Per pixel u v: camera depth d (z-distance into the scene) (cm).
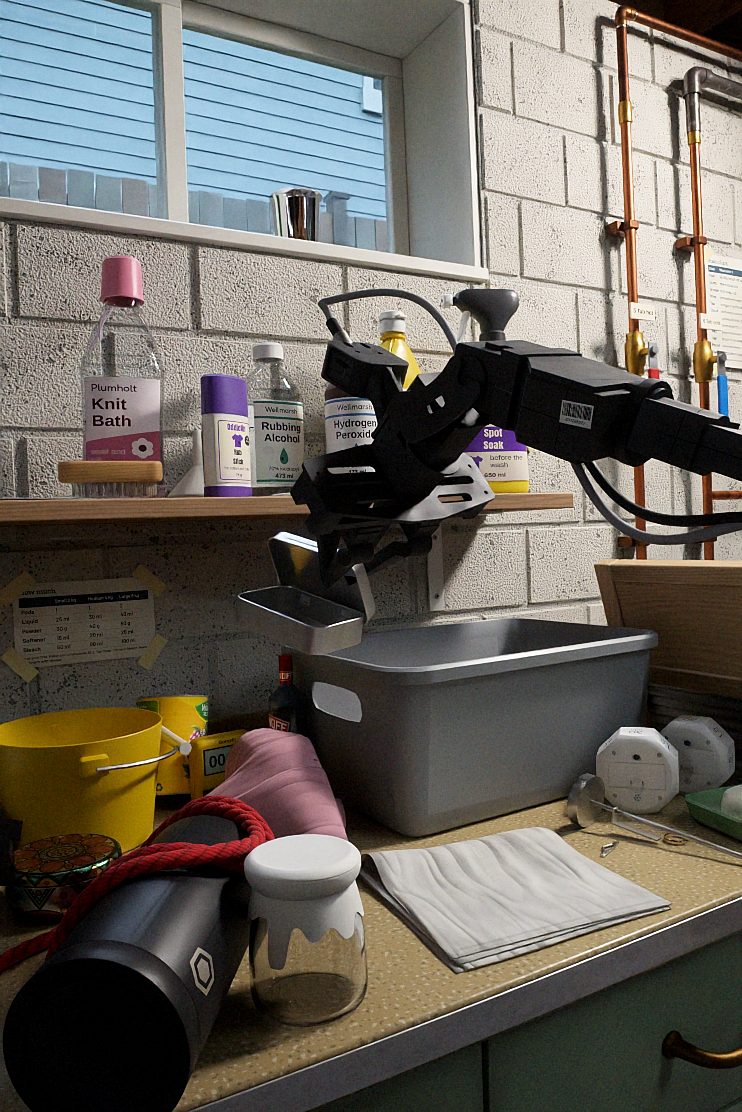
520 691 79.9
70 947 39.3
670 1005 61.1
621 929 56.9
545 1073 55.0
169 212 110.7
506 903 60.8
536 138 123.1
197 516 80.2
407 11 119.2
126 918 41.7
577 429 40.9
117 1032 37.8
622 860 68.8
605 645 84.6
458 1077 51.4
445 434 51.0
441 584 114.1
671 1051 60.4
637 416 41.0
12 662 87.4
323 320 105.6
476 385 46.9
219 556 99.2
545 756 82.5
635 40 133.3
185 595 97.1
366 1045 45.7
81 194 452.2
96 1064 37.9
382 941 56.7
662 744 79.0
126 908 42.9
